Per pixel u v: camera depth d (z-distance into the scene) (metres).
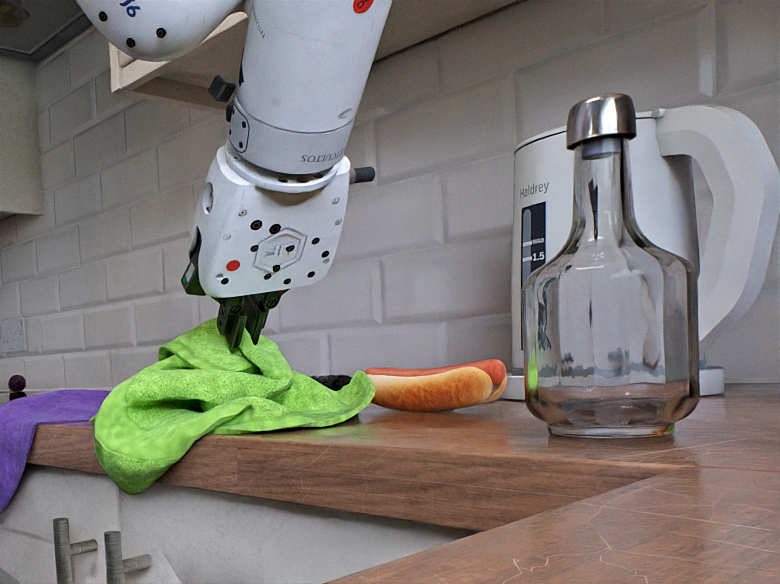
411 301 1.056
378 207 1.089
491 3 0.910
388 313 1.088
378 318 1.105
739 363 0.763
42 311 1.896
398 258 1.070
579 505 0.240
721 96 0.763
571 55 0.869
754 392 0.635
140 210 1.541
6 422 0.770
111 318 1.652
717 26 0.761
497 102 0.940
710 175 0.579
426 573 0.176
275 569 0.513
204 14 0.386
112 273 1.637
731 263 0.567
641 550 0.185
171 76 1.084
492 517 0.366
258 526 0.523
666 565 0.172
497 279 0.956
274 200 0.491
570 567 0.175
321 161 0.462
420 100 1.028
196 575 0.582
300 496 0.464
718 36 0.760
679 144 0.601
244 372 0.610
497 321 0.961
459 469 0.378
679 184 0.623
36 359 1.939
